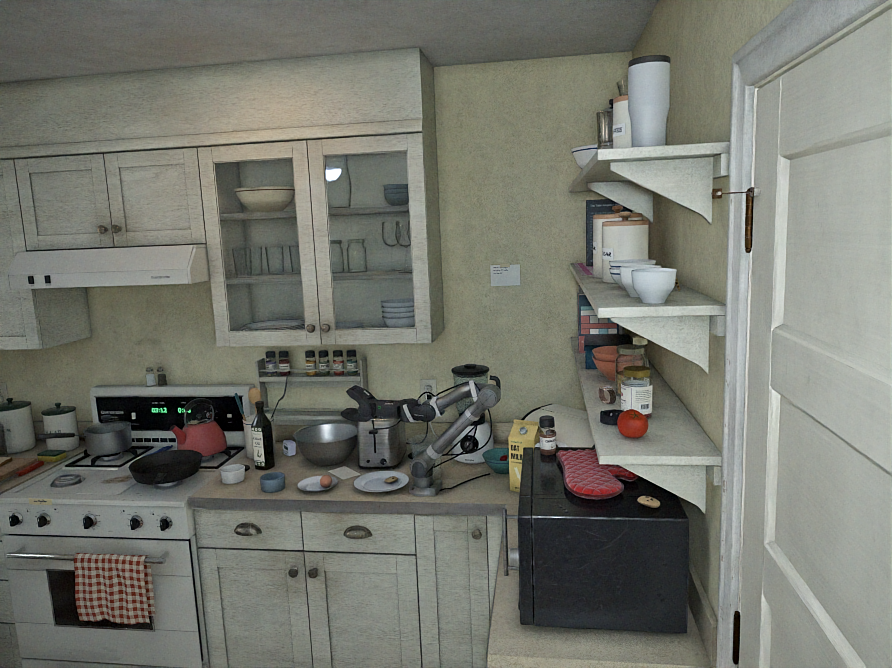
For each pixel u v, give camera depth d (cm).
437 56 250.0
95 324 306.9
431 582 235.0
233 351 299.0
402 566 235.7
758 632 114.0
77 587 244.0
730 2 123.2
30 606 256.7
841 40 78.8
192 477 265.0
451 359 284.8
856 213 78.6
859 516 79.2
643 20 215.5
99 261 254.2
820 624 88.2
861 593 79.0
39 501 247.6
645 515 146.7
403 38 224.2
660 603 147.9
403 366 288.4
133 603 241.6
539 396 281.8
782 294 102.8
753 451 115.0
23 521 251.3
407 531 233.2
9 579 256.1
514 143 266.5
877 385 71.7
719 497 137.5
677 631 148.4
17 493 253.9
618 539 146.9
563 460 176.7
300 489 244.4
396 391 290.7
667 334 136.4
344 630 244.2
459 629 237.3
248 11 190.2
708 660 141.1
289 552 241.4
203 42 218.8
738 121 114.7
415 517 231.9
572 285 272.2
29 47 216.0
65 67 242.7
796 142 93.3
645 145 133.6
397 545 234.7
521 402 283.3
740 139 113.8
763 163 107.1
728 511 125.5
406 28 213.1
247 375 299.9
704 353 135.9
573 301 273.2
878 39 70.2
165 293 299.3
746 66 109.8
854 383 77.1
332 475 257.0
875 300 74.4
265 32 210.8
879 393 71.3
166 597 247.0
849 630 82.4
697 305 128.8
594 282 184.4
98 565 241.5
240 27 204.6
